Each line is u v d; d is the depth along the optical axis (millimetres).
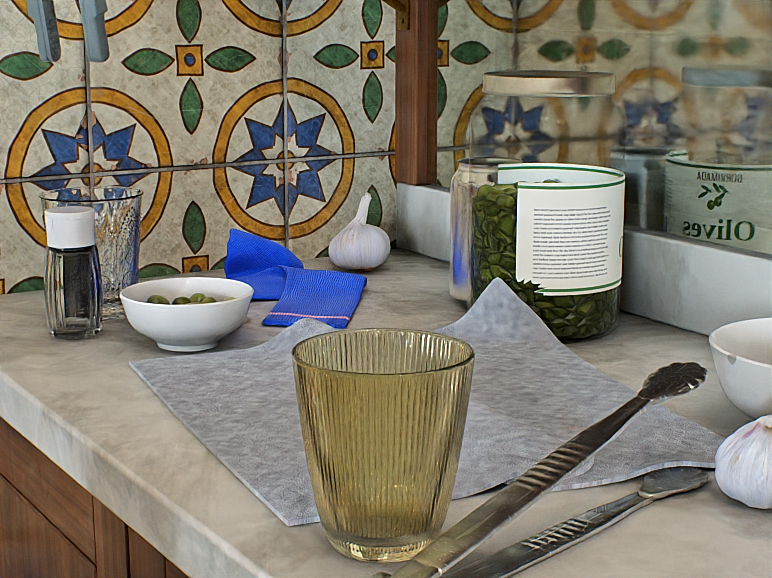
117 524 832
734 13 1013
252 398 887
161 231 1283
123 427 836
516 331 1023
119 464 773
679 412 867
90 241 1041
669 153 1088
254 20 1295
